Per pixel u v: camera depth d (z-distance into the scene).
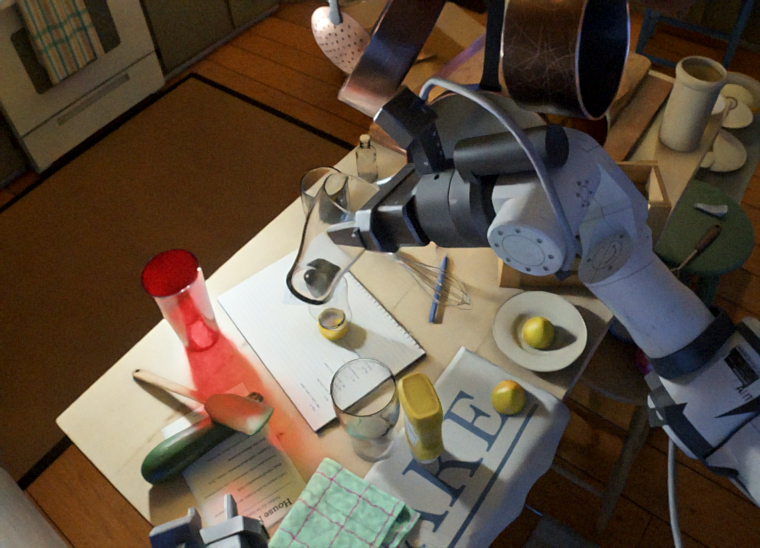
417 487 0.803
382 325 0.964
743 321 0.540
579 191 0.489
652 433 1.703
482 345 0.940
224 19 3.080
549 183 0.446
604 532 1.570
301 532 0.756
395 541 0.747
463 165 0.524
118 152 2.715
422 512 0.781
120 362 0.956
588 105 0.522
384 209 0.613
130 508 1.686
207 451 0.832
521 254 0.497
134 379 0.935
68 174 2.643
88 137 2.817
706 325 0.533
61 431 1.845
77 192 2.561
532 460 0.814
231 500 0.704
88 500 1.704
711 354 0.525
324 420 0.867
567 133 0.514
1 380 1.975
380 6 3.014
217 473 0.832
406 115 0.554
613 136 1.191
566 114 0.491
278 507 0.797
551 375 0.899
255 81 3.006
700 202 1.481
